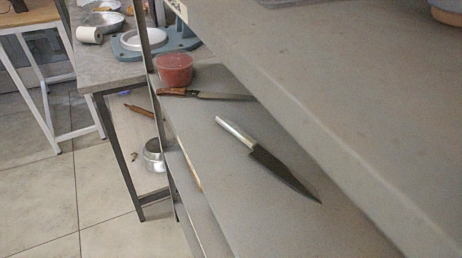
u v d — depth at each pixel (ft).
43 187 5.461
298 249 1.534
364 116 0.581
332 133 0.539
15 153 6.131
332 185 1.875
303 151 2.113
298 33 0.912
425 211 0.410
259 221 1.659
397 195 0.435
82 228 4.831
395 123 0.566
